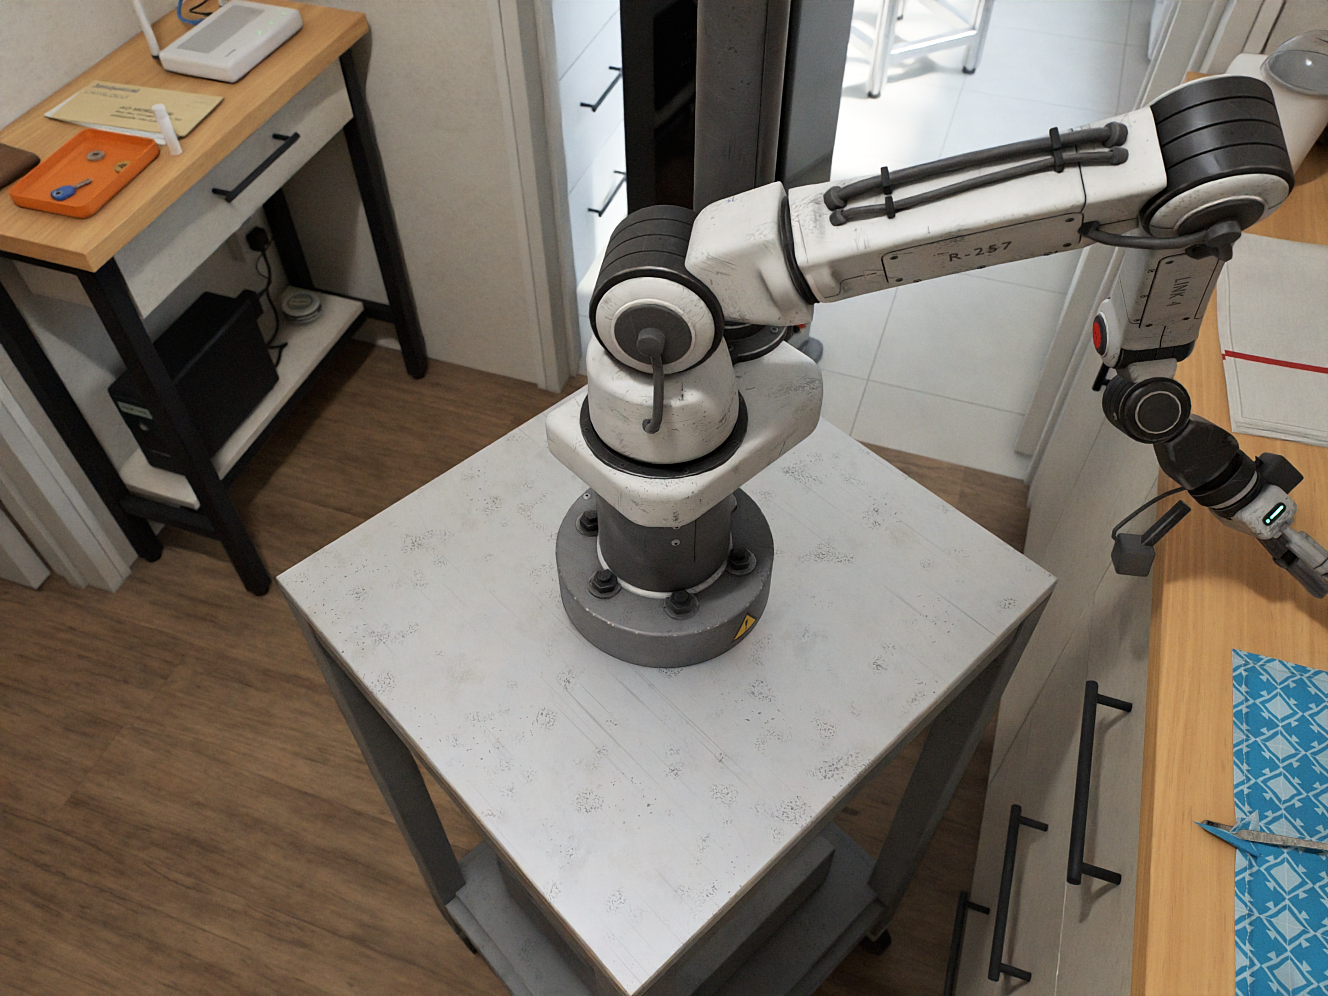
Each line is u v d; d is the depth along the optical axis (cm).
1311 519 86.9
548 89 179.2
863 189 53.5
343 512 206.0
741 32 56.6
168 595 193.3
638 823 70.1
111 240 133.0
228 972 149.8
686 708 75.7
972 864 158.8
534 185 187.7
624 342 59.2
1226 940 65.0
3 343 156.3
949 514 87.3
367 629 80.5
